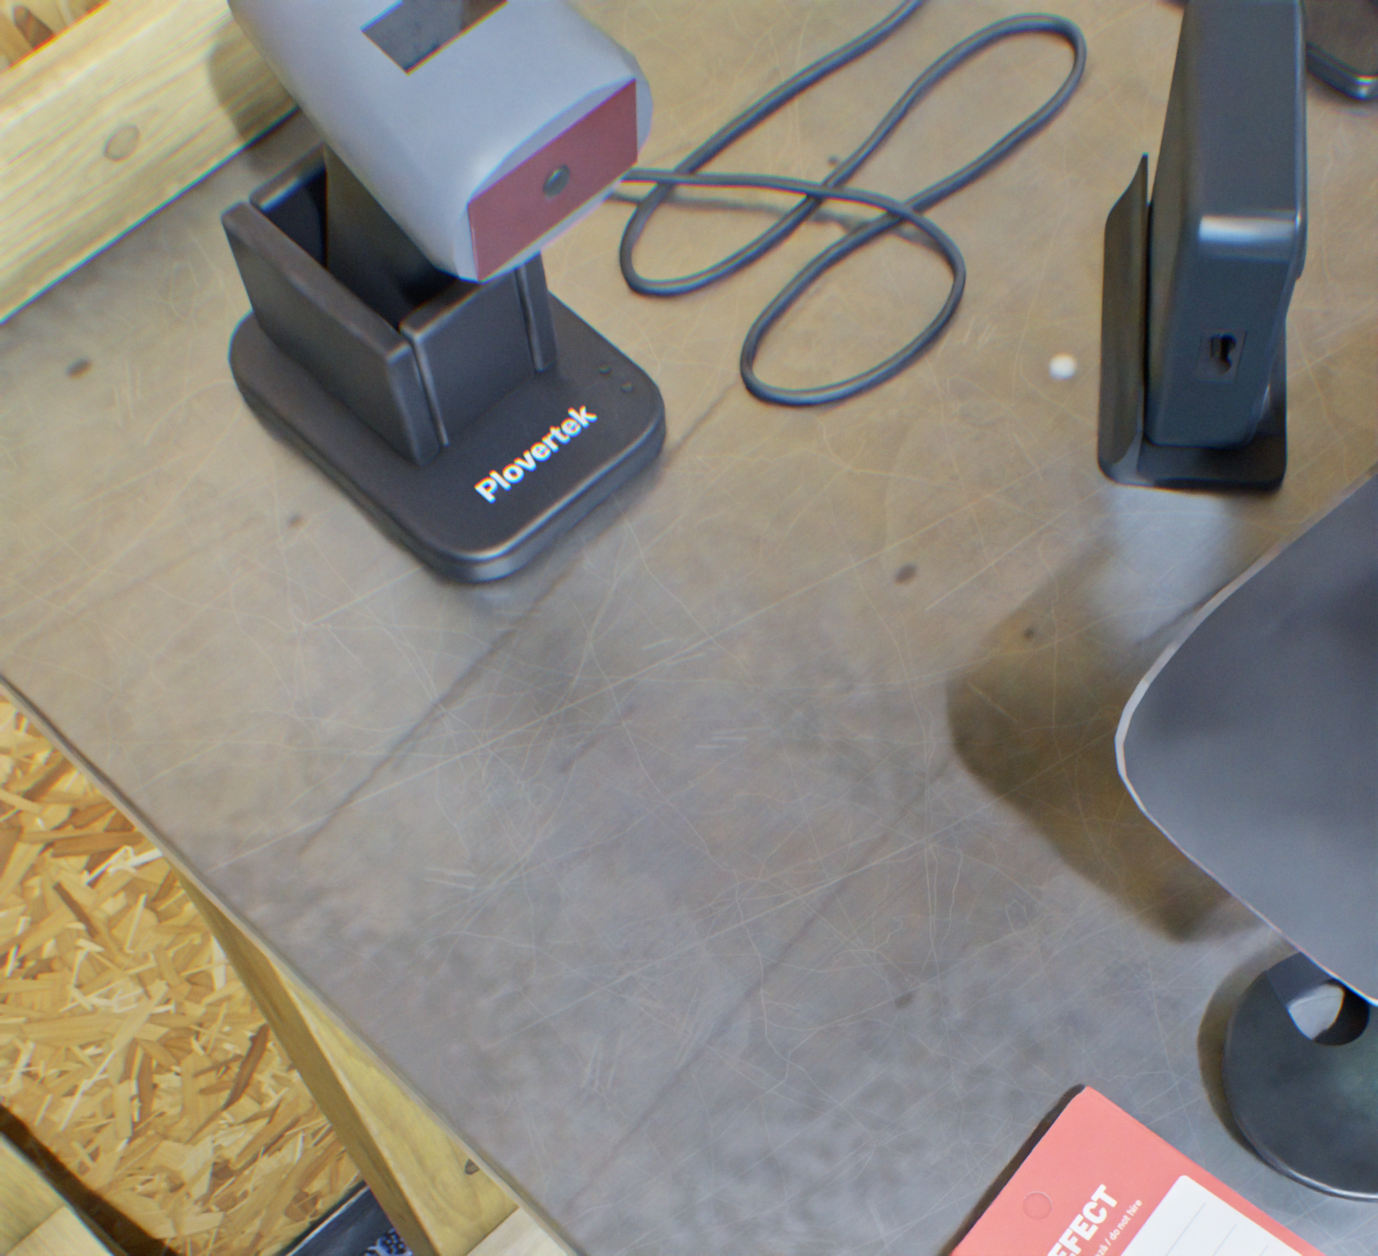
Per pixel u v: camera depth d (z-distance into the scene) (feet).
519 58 1.650
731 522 2.172
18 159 2.129
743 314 2.260
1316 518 1.609
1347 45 2.348
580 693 2.104
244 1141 4.241
